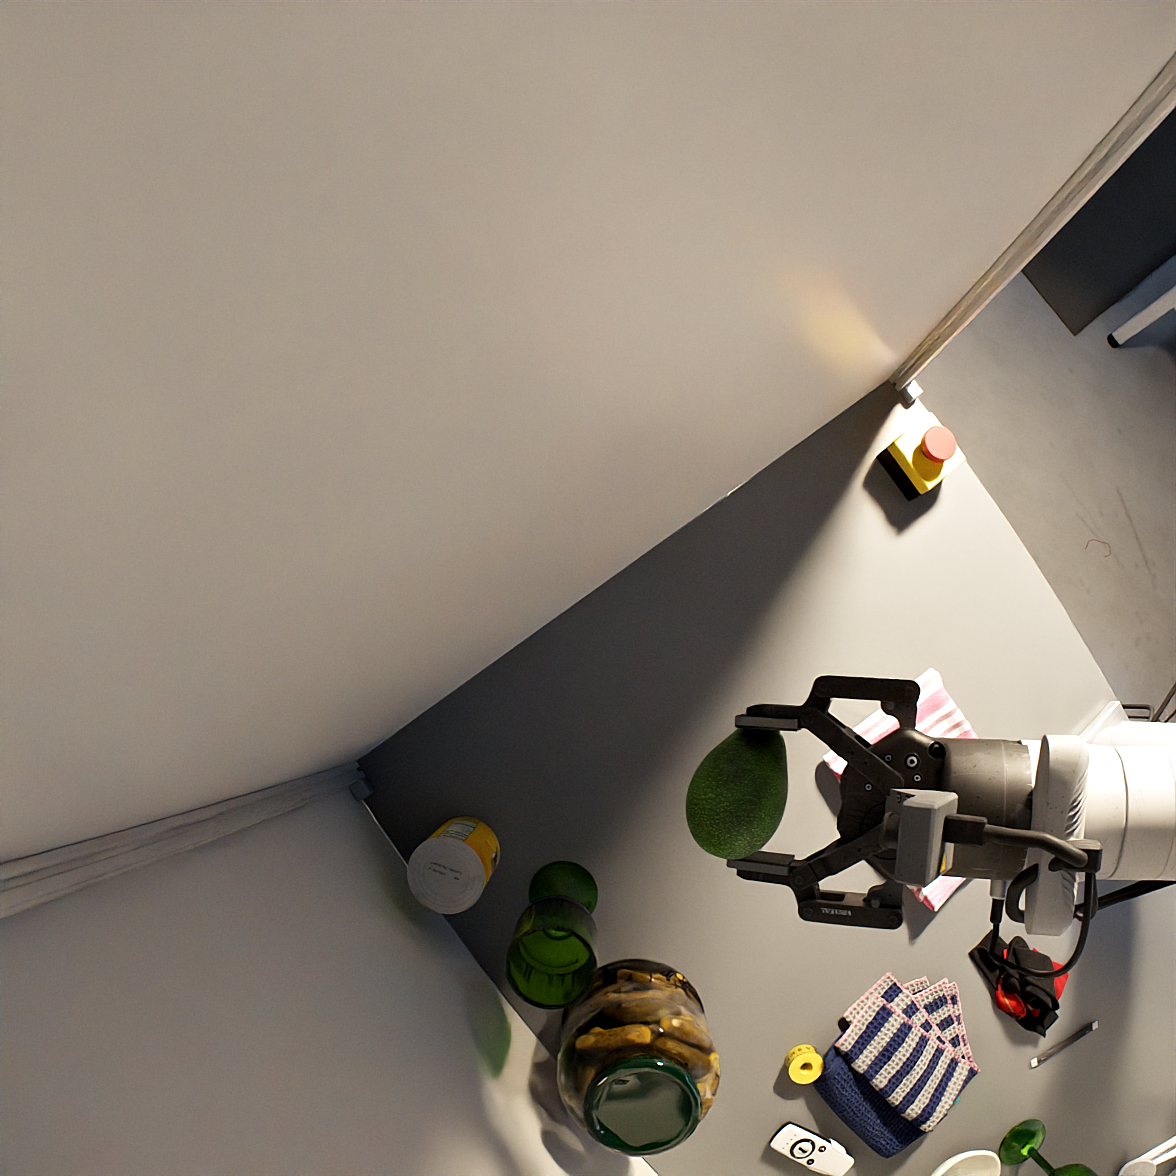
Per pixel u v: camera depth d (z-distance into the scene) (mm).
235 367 108
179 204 73
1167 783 247
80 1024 221
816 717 351
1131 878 258
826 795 694
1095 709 699
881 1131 608
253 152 73
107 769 227
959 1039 634
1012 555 726
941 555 727
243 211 81
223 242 83
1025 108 214
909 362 698
